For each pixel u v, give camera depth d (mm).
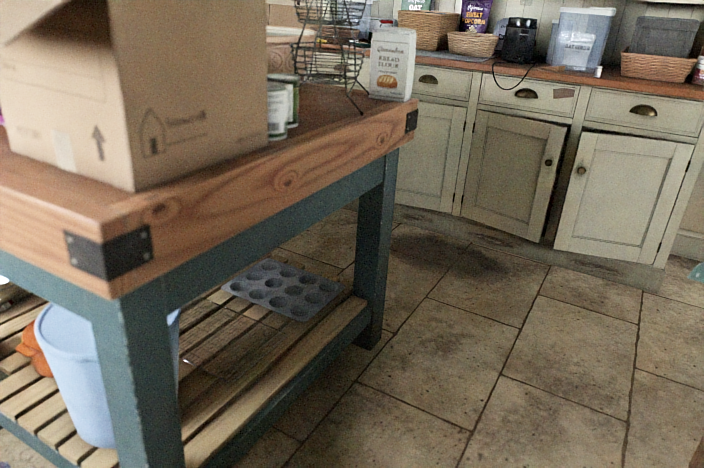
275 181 1035
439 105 2539
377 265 1728
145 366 896
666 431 1613
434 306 2172
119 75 725
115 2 691
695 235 2648
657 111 2115
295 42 1506
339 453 1474
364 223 1692
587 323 2120
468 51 2488
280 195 1063
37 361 1356
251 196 980
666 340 2043
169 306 921
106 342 873
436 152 2647
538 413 1654
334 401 1655
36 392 1335
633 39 2180
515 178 2460
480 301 2227
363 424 1575
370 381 1745
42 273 917
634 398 1738
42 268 911
